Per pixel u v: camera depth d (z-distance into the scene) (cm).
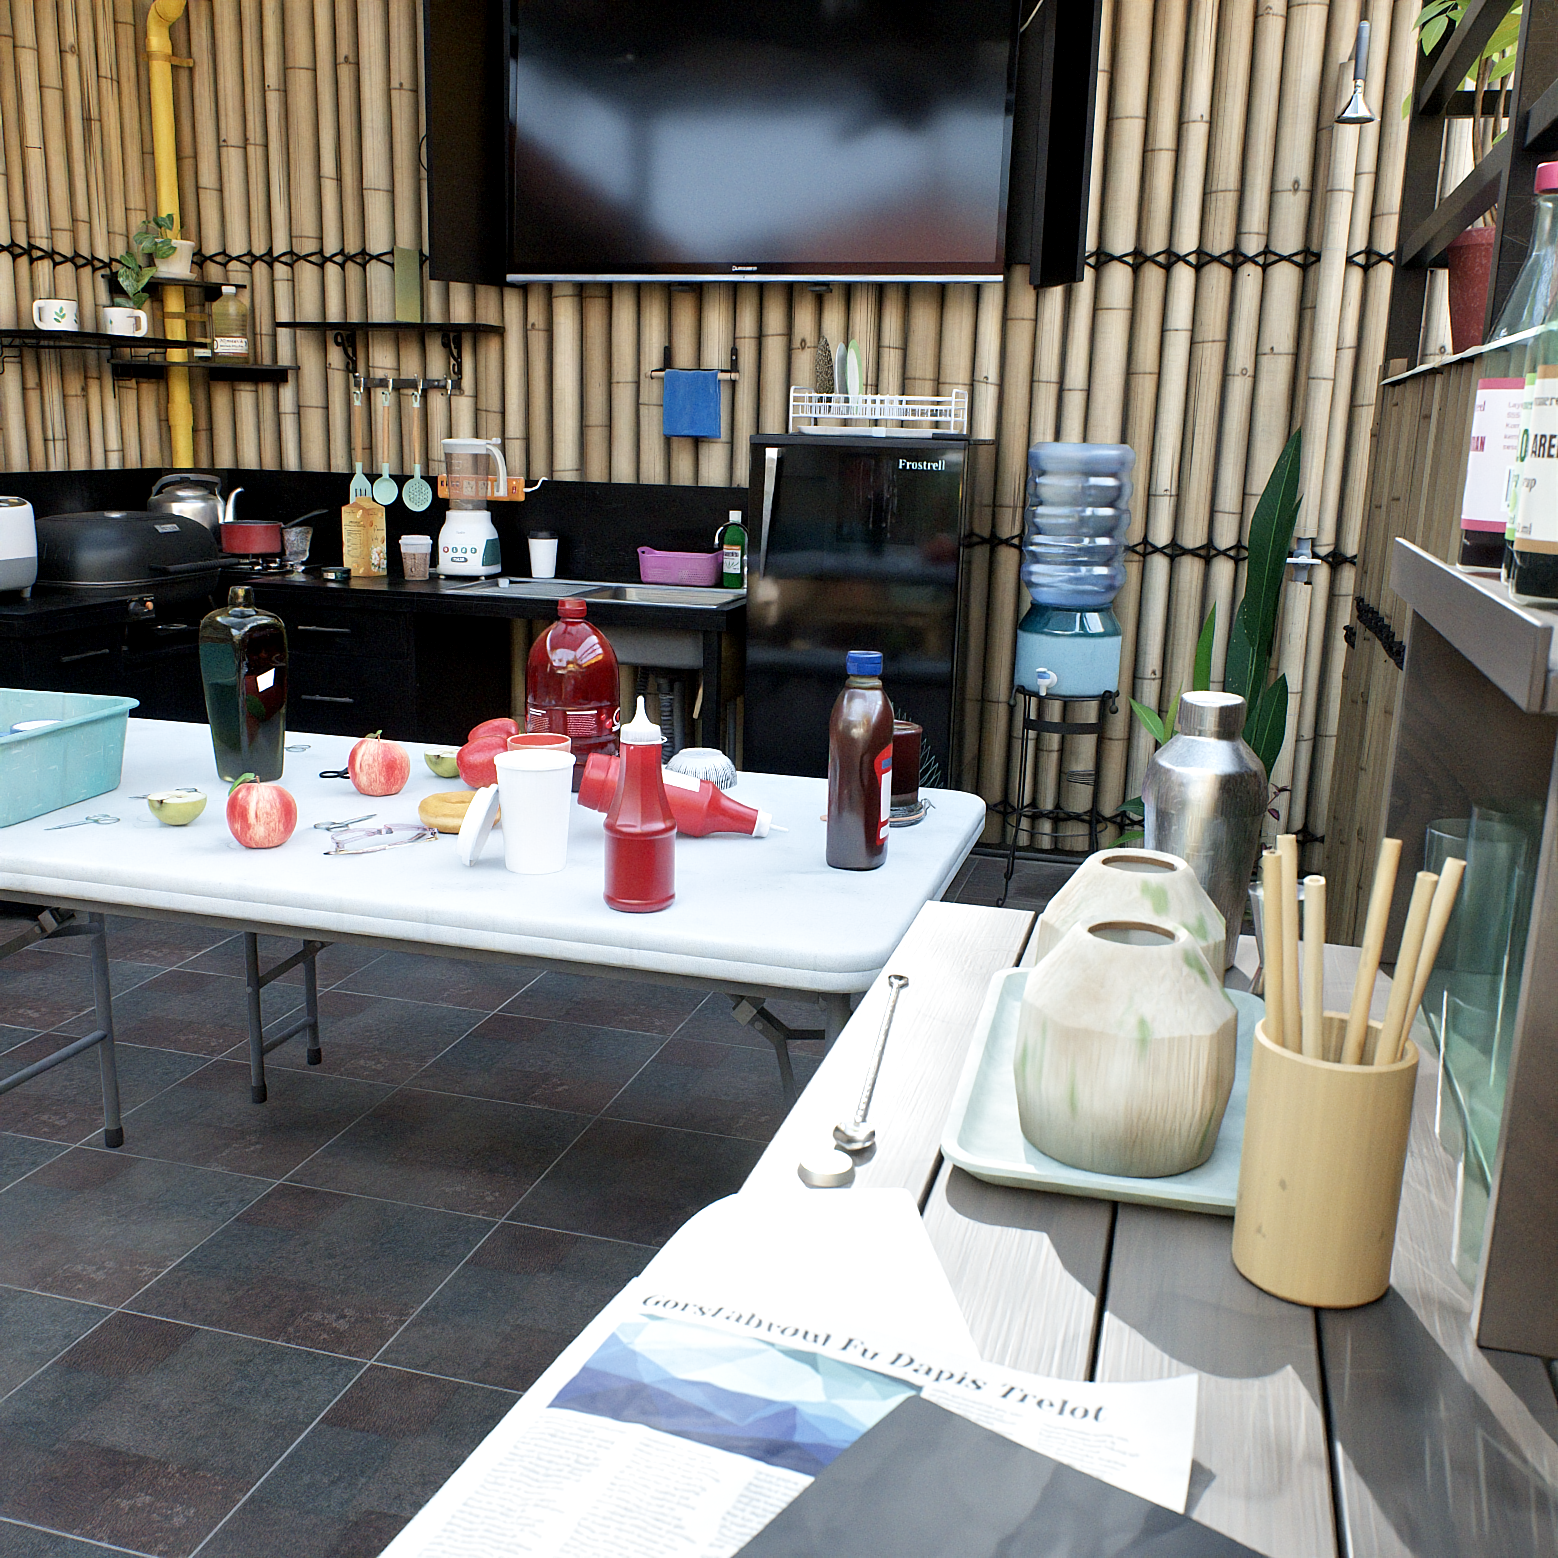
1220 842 110.8
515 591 432.9
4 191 423.1
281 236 482.3
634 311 458.6
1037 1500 57.1
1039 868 449.4
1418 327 299.7
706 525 460.9
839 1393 62.9
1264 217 406.0
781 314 445.7
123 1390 199.5
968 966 114.4
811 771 405.3
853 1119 88.7
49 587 399.2
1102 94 410.1
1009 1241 75.9
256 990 278.8
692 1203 251.6
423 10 426.0
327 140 471.3
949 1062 97.0
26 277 434.6
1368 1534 56.1
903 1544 54.7
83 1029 314.8
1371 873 250.9
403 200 468.6
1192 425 421.6
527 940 158.9
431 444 483.5
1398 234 297.9
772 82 416.6
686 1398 62.3
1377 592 276.0
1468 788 113.0
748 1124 280.5
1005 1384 64.3
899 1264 73.3
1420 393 239.7
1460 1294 72.1
